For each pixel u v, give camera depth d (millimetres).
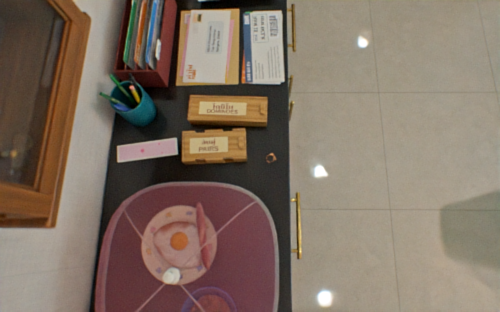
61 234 649
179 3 955
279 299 728
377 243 1556
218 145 800
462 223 1565
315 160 1678
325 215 1601
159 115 861
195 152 798
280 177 803
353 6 1920
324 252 1555
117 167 826
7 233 514
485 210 1577
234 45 907
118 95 805
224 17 929
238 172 811
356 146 1689
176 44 917
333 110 1748
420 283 1501
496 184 1609
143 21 837
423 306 1475
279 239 764
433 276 1507
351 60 1824
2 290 505
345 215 1598
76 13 483
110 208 799
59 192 448
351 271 1527
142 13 832
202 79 878
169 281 582
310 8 1928
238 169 813
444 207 1589
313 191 1635
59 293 642
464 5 1893
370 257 1540
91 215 760
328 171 1660
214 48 902
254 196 784
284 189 795
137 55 806
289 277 740
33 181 405
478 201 1590
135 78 838
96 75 782
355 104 1752
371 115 1732
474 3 1894
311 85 1792
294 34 1031
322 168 1665
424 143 1679
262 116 812
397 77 1786
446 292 1487
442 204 1593
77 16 486
